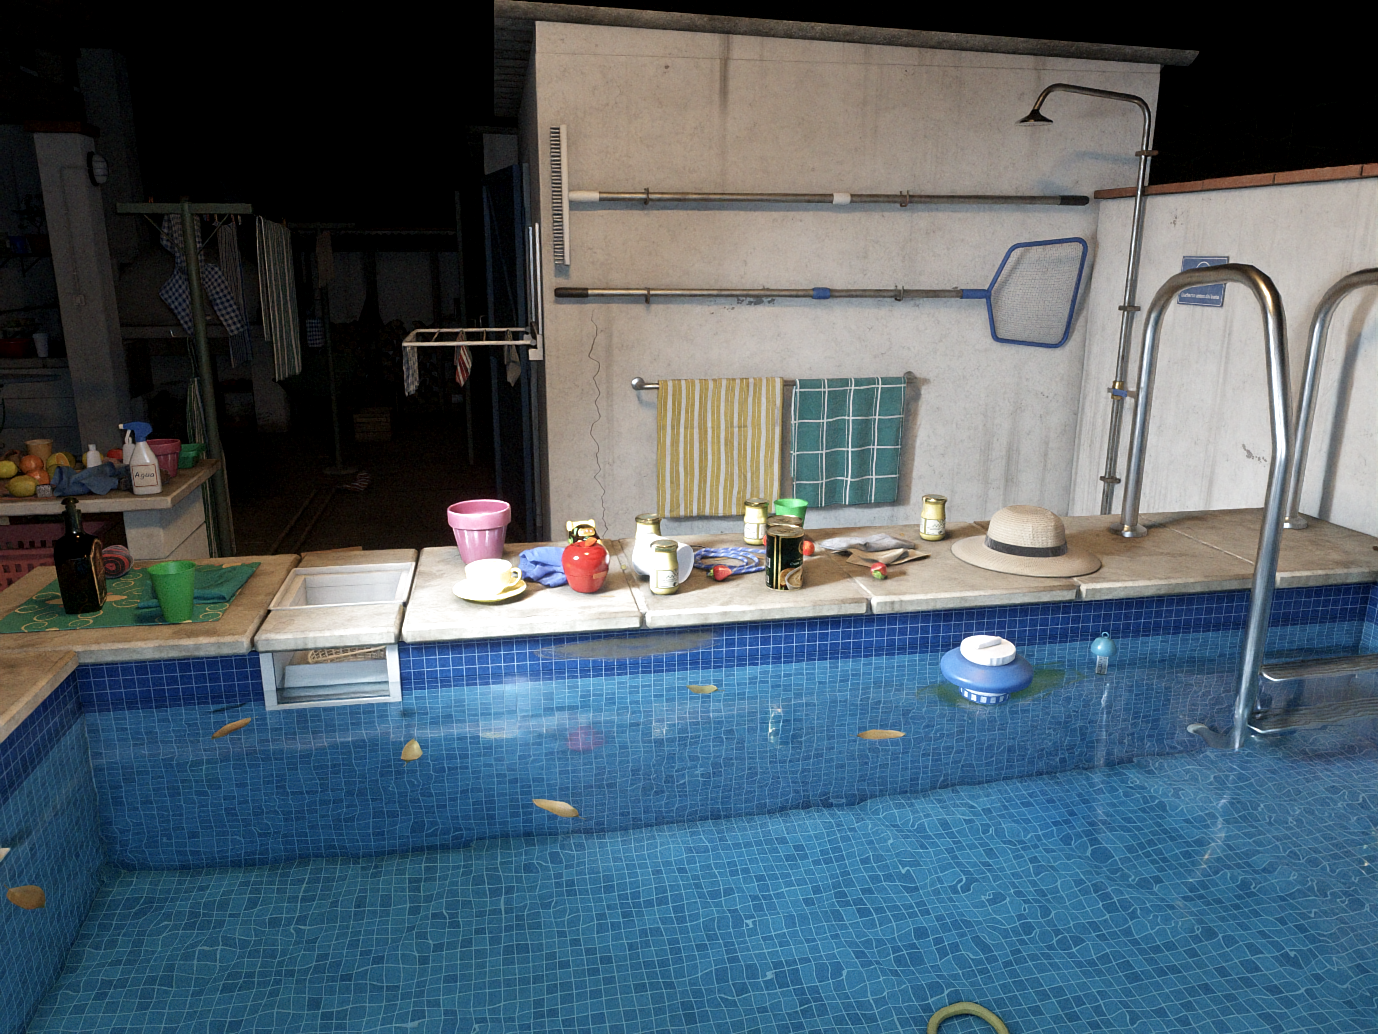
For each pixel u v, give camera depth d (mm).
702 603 2053
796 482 3614
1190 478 3220
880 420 3617
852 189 3480
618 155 3316
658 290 3414
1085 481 3800
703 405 3485
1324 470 2692
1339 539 2504
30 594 2103
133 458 3340
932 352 3681
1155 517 2708
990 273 3643
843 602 2077
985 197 3519
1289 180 2735
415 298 10283
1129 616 2227
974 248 3609
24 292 7489
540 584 2165
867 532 2562
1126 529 2529
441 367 9964
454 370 10535
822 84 3373
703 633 2058
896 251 3562
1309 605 2303
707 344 3528
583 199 3286
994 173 3551
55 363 6826
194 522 3798
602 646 2026
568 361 3458
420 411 10095
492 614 1988
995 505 3882
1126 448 3543
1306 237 2713
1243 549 2421
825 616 2081
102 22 9046
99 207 6056
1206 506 3152
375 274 10098
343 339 9789
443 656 1975
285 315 4724
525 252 5047
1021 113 3514
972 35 3367
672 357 3517
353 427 9285
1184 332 3217
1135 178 3645
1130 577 2213
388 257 10142
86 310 6033
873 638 2130
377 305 10174
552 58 3208
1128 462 2513
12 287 7306
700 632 2057
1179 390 3255
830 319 3583
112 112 8758
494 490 6874
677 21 3214
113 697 1883
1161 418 3349
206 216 5013
